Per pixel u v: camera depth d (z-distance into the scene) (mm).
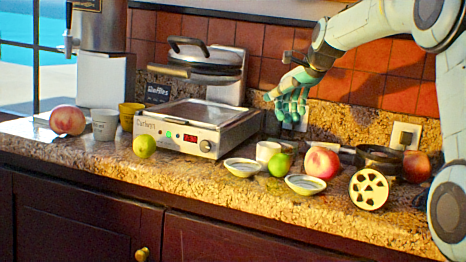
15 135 1136
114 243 1119
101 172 1056
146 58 1597
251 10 1451
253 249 989
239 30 1465
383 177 901
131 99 1463
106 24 1300
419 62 1305
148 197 1084
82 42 1295
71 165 1082
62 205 1147
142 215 1071
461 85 497
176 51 1143
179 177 993
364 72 1361
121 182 1102
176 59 1159
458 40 507
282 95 1160
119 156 1068
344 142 1406
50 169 1169
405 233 849
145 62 1601
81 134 1215
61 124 1134
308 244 1284
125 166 1032
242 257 1002
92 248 1146
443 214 478
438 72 540
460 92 498
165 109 1251
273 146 1125
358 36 802
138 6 1559
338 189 1027
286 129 1460
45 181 1151
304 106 1172
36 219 1191
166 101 1448
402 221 884
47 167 1171
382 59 1337
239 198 949
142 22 1576
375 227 866
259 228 1001
